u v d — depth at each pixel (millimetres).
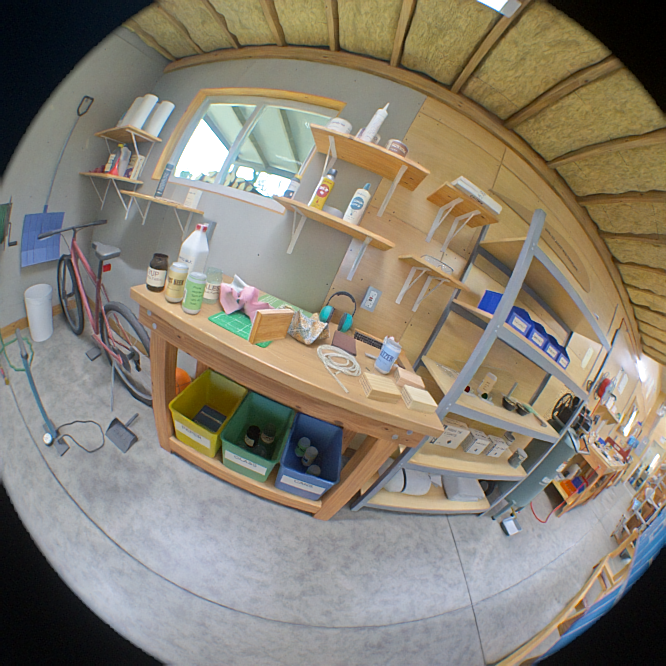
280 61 644
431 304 1140
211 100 799
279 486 853
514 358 1239
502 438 1326
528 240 622
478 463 1046
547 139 587
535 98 410
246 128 905
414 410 670
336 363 731
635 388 1493
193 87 634
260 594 398
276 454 911
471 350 1219
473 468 986
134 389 916
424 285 1105
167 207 948
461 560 782
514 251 809
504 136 772
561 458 961
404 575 671
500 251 921
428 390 1297
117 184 823
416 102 779
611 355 1259
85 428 496
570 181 757
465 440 1162
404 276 1099
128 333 1202
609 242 830
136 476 562
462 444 1168
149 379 1122
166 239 1012
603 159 364
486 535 998
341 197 981
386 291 1123
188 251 620
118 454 571
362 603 478
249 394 1081
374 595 532
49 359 477
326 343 866
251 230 1025
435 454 1013
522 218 963
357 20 317
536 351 742
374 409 592
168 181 892
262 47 540
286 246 1055
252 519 755
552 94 281
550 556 641
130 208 913
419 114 810
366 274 1098
